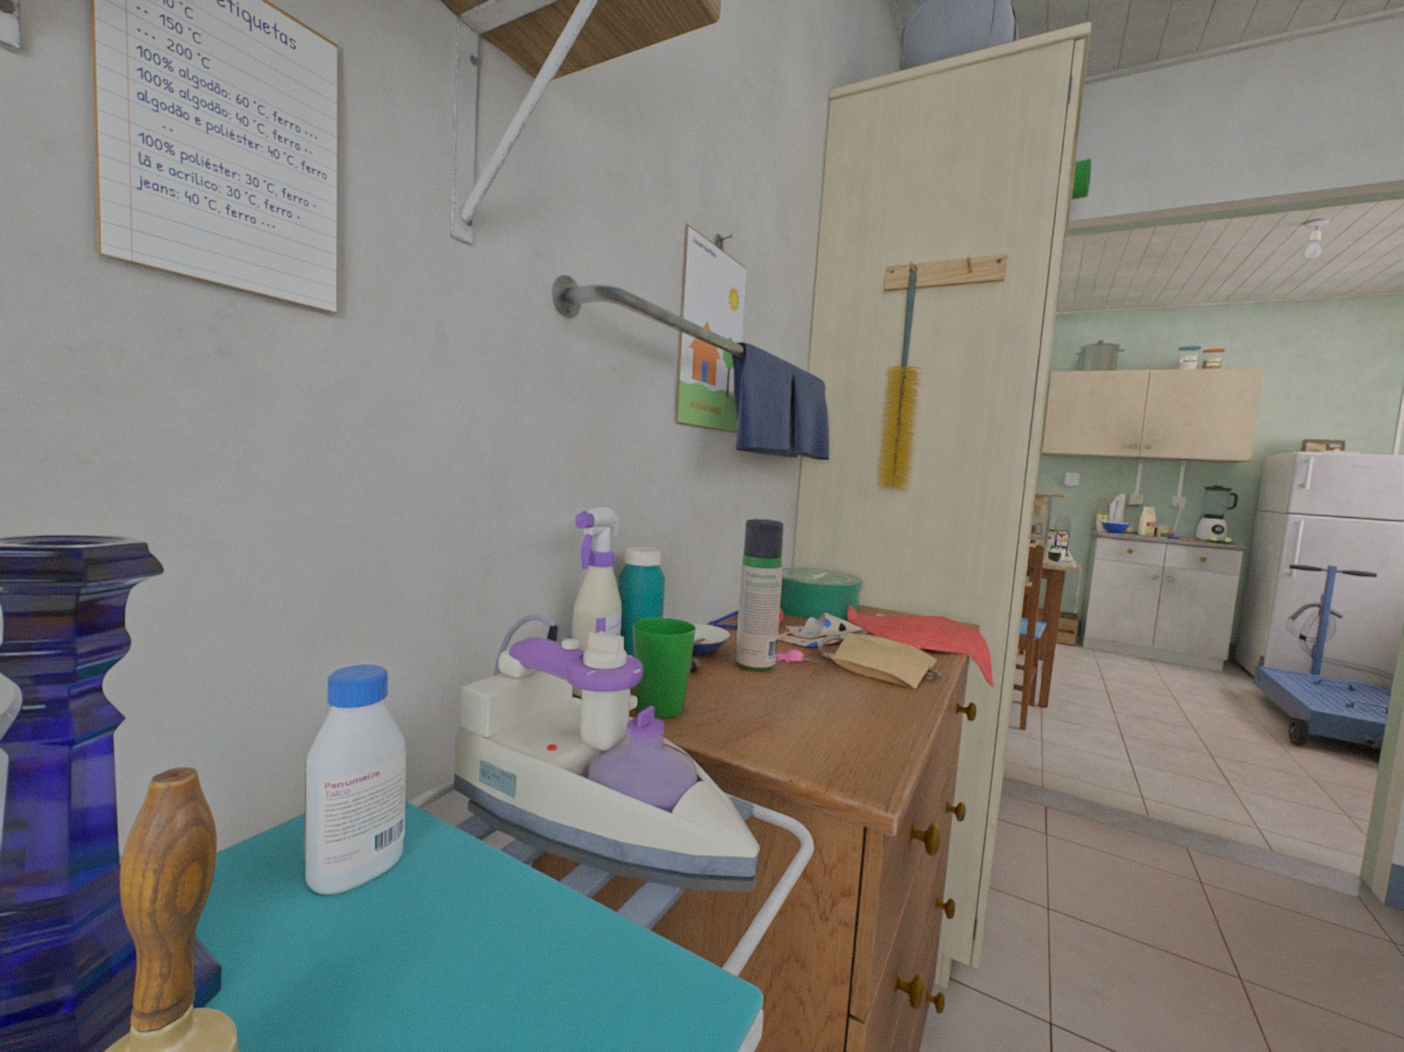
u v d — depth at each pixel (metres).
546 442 0.706
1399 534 3.316
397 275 0.527
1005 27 1.296
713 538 1.099
